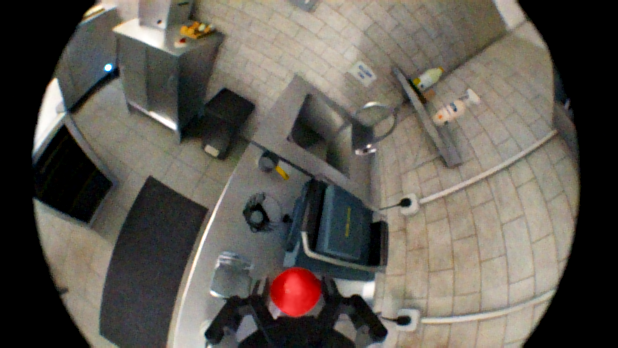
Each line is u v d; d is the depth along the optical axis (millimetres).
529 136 224
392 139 969
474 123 488
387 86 926
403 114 964
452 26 442
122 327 339
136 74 618
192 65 722
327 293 140
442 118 506
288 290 152
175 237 944
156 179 995
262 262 460
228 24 720
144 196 889
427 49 633
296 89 922
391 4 496
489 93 418
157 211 923
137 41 400
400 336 370
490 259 270
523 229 196
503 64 316
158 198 958
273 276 459
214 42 739
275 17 686
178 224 994
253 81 1088
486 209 354
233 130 1045
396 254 609
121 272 561
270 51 882
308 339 77
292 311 144
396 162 862
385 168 919
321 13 639
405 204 627
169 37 518
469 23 363
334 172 809
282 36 789
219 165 1378
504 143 336
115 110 832
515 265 177
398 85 895
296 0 571
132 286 576
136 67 572
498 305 161
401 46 683
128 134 906
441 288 371
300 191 649
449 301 318
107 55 525
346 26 679
